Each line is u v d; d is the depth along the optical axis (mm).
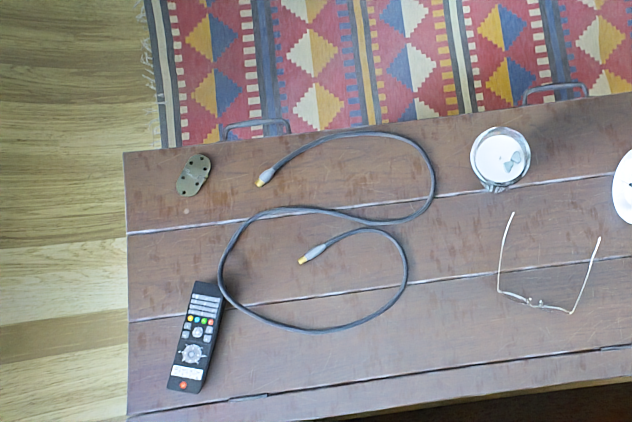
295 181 745
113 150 1294
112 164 1289
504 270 725
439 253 729
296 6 1348
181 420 695
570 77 1316
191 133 1296
